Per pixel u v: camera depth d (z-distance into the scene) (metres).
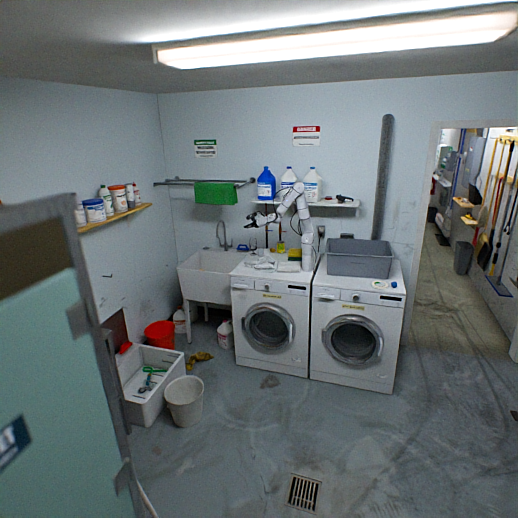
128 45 1.271
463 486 2.051
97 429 0.981
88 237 2.549
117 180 2.798
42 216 0.751
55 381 0.827
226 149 3.194
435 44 1.127
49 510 0.840
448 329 3.561
